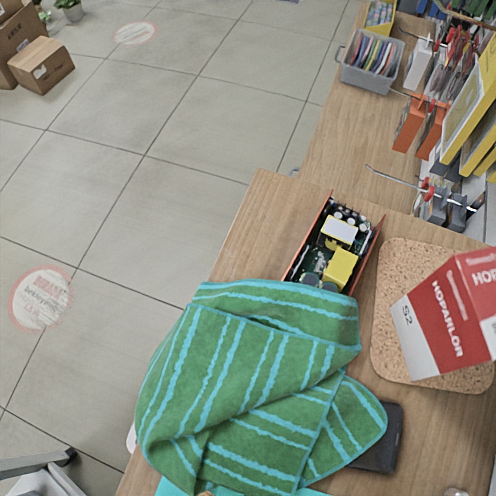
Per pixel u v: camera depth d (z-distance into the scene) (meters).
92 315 1.300
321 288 0.366
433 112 0.728
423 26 1.397
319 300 0.353
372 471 0.320
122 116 1.696
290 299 0.358
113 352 1.246
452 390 0.356
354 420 0.338
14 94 1.800
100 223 1.454
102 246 1.412
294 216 0.443
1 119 1.724
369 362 0.373
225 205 1.482
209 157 1.583
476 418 0.346
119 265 1.379
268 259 0.420
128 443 0.406
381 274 0.409
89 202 1.496
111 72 1.839
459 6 0.853
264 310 0.371
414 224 0.439
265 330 0.374
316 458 0.324
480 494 0.315
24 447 1.109
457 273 0.258
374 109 1.169
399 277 0.408
